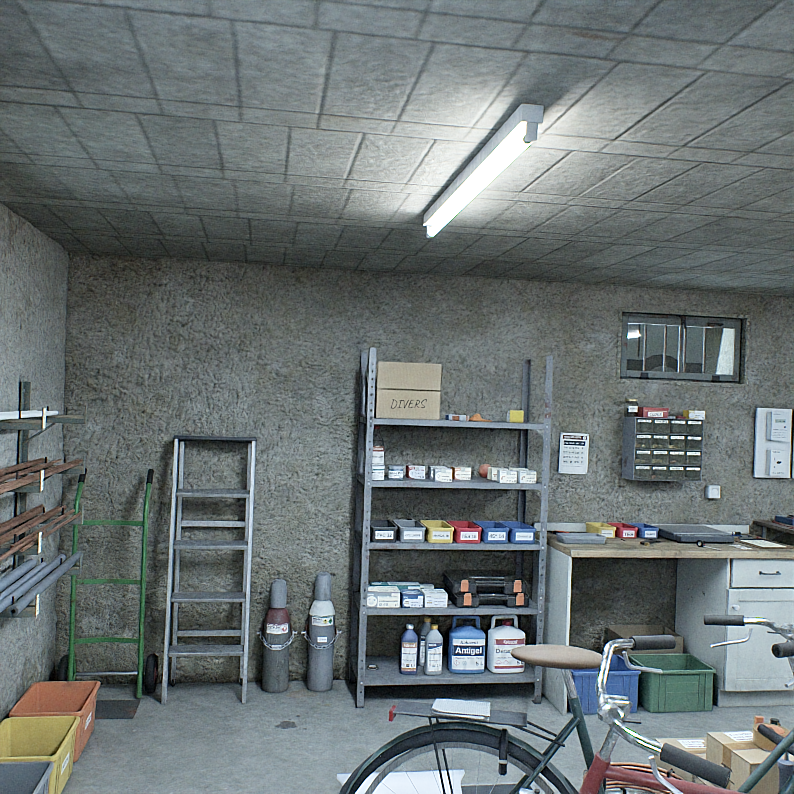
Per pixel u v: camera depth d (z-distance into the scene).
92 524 4.180
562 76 1.808
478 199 2.921
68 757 3.274
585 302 4.815
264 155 2.481
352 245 3.878
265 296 4.521
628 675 4.253
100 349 4.389
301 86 1.921
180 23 1.616
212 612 4.492
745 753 2.608
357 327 4.600
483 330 4.723
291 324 4.541
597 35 1.603
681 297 4.910
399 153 2.413
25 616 2.893
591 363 4.826
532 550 4.772
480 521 4.590
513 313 4.747
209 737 3.772
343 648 4.594
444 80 1.855
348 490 4.600
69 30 1.666
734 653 4.345
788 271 4.156
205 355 4.477
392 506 4.635
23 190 3.029
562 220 3.202
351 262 4.359
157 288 4.434
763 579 4.370
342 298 4.594
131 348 4.414
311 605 4.561
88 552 4.386
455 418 4.339
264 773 3.432
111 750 3.599
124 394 4.406
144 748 3.631
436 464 4.682
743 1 1.451
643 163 2.425
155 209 3.265
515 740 2.215
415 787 2.422
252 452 4.371
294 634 4.557
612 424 4.847
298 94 1.972
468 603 4.313
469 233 3.509
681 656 4.584
